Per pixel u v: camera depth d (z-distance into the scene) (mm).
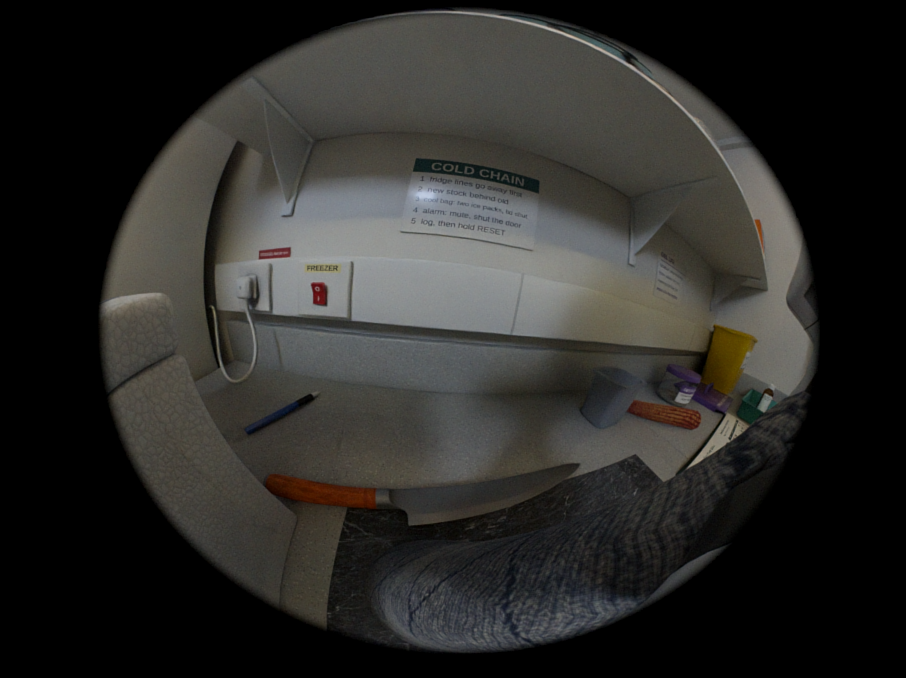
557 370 342
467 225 269
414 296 253
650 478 124
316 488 96
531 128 167
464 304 264
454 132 202
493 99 118
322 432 184
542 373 340
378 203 244
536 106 117
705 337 386
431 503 119
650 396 338
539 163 242
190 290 150
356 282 238
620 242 301
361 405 257
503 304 269
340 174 216
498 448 210
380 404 269
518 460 190
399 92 104
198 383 153
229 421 131
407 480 150
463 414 276
